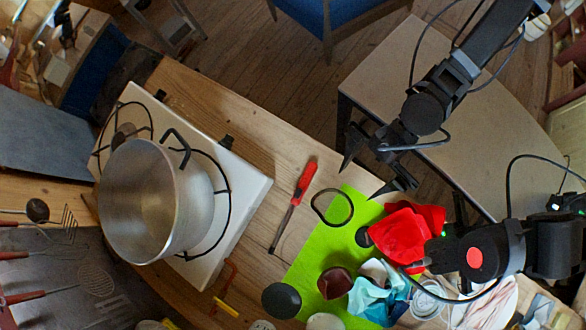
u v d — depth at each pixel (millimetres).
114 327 281
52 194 395
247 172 482
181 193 323
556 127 1239
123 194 383
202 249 465
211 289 530
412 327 508
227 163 485
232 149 568
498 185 537
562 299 761
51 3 728
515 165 542
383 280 464
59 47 735
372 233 512
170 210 438
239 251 540
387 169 1439
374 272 489
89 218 488
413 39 588
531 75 1505
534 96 1481
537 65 1517
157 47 1605
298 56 1539
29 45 485
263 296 521
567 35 1312
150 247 392
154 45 1611
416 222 468
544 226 186
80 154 657
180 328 425
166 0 1687
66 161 532
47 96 675
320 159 560
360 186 552
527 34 1471
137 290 429
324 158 560
